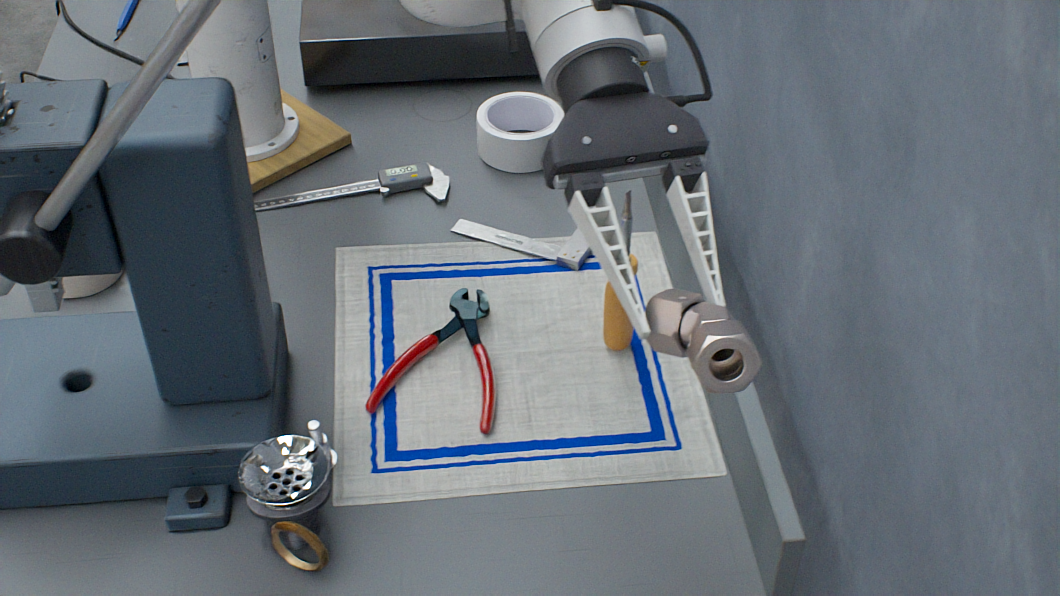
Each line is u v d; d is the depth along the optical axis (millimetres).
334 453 1061
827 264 952
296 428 1089
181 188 878
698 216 779
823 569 1009
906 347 804
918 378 787
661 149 789
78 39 1614
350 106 1491
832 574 986
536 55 830
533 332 1183
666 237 1260
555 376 1138
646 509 1020
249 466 960
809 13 958
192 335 970
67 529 1004
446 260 1266
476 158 1407
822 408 986
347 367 1146
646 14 1617
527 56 1505
